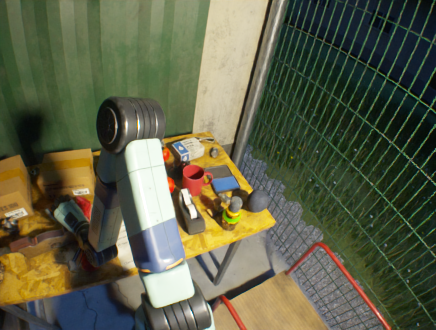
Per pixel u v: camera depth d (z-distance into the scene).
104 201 0.460
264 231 1.760
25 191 0.702
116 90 0.991
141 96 1.080
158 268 0.380
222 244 0.811
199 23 0.945
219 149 1.161
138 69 0.983
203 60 1.184
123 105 0.361
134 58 0.940
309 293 1.439
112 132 0.370
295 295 1.233
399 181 2.503
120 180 0.396
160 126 0.417
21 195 0.646
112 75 0.934
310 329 1.084
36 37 0.674
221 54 1.204
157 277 0.382
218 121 1.535
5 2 0.515
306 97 3.777
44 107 0.874
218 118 1.517
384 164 2.607
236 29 1.132
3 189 0.617
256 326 1.081
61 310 1.083
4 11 0.533
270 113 2.982
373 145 2.861
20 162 0.727
